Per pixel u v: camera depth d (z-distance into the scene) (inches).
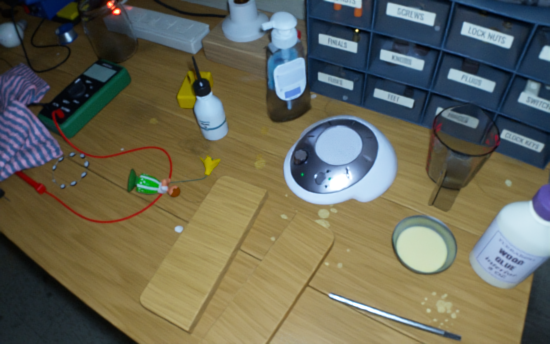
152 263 18.95
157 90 26.98
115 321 17.32
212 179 21.76
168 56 29.32
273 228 19.49
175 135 24.14
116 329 52.03
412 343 15.59
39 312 54.17
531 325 18.82
